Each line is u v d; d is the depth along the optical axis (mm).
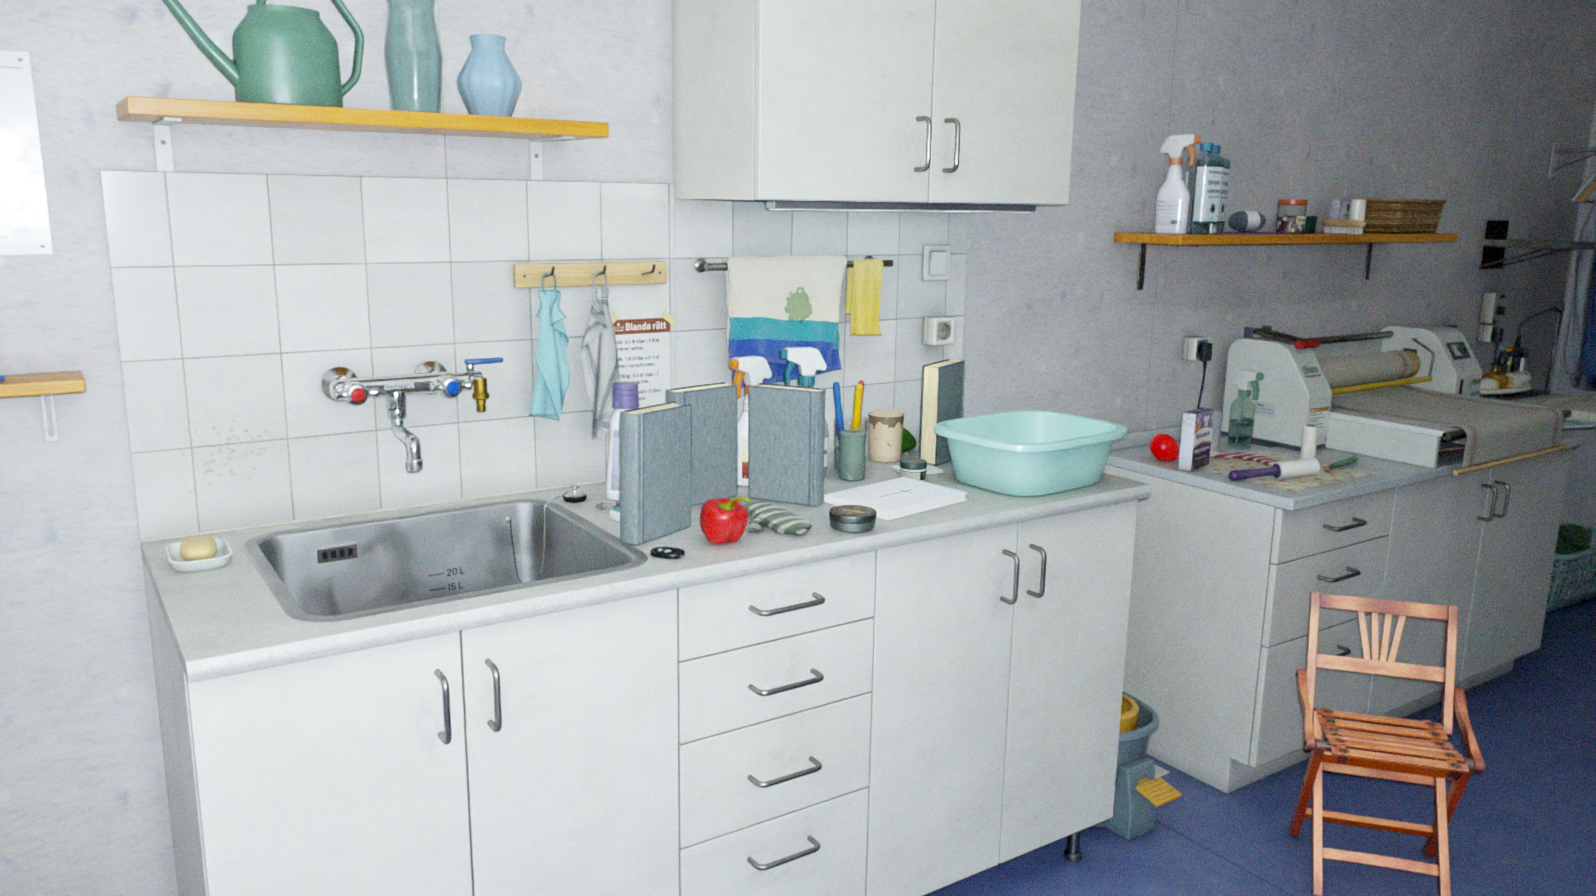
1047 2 2371
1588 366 4128
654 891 1915
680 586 1803
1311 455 3076
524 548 2200
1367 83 3605
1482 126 4031
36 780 1891
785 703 1999
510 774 1727
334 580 2013
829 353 2533
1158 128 3109
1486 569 3378
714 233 2400
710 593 1870
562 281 2218
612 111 2236
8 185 1724
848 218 2583
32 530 1824
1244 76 3268
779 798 2031
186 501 1933
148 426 1881
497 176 2134
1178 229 2989
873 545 2006
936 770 2241
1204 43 3150
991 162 2365
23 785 1881
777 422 2188
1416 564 3139
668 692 1859
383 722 1602
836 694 2061
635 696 1825
